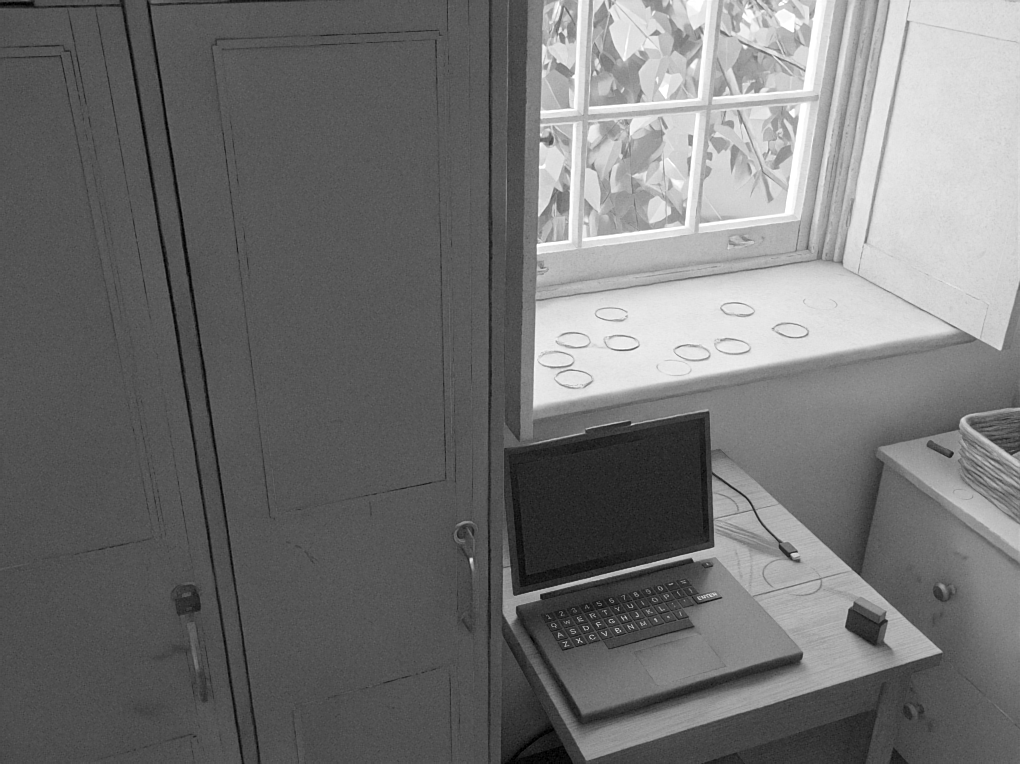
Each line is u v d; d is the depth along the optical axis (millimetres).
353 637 1122
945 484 1814
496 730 1272
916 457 1894
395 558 1095
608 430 1392
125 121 804
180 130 822
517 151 1326
